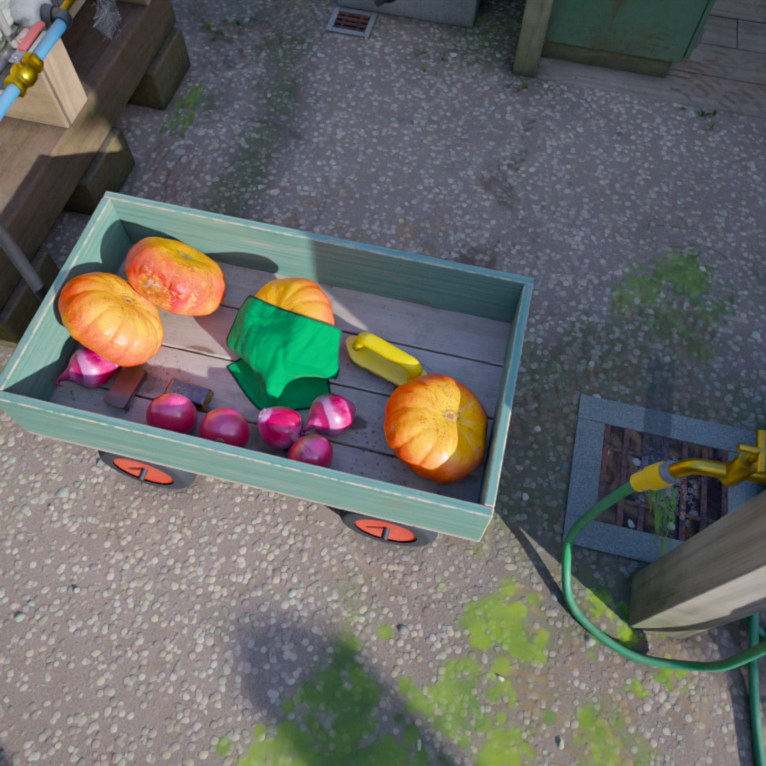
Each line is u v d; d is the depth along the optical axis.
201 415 1.208
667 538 1.371
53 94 1.466
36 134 1.536
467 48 2.058
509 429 1.481
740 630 1.296
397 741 1.201
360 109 1.930
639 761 1.192
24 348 1.115
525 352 1.571
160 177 1.801
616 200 1.788
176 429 1.136
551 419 1.492
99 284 1.155
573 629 1.292
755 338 1.598
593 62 2.021
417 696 1.234
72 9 1.467
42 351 1.162
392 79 1.990
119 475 1.419
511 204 1.776
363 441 1.190
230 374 1.247
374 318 1.308
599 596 1.318
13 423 1.470
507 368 1.137
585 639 1.283
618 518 1.388
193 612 1.296
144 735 1.199
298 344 1.152
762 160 1.862
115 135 1.705
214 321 1.299
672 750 1.201
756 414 1.507
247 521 1.379
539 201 1.782
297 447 1.098
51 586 1.314
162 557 1.343
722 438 1.473
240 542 1.359
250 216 1.744
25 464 1.427
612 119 1.927
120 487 1.408
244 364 1.256
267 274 1.351
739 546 0.916
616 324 1.610
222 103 1.933
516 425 1.486
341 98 1.950
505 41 2.075
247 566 1.337
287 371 1.171
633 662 1.267
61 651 1.261
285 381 1.197
